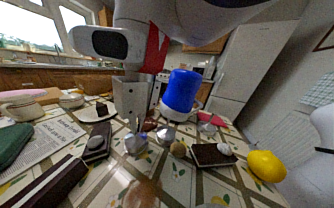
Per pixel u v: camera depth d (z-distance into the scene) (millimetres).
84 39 55
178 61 1962
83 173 158
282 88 978
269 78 1196
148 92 149
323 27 756
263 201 151
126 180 163
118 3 77
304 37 891
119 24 81
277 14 1078
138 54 86
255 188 169
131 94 120
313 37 812
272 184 178
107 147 198
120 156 208
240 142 293
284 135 761
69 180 134
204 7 52
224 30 72
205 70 1451
